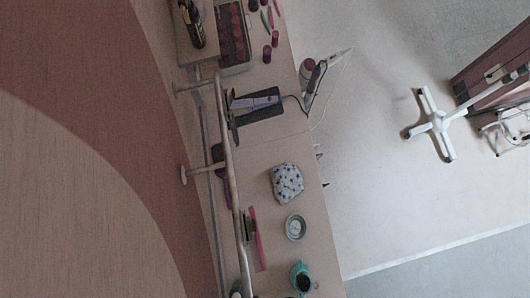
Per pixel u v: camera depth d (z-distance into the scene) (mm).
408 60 2105
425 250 1770
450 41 2139
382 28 2177
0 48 183
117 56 373
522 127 1961
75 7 286
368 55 2120
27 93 201
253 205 1010
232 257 968
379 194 1864
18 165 183
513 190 1853
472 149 1928
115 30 380
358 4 2235
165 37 678
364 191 1870
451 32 2158
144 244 363
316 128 1984
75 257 224
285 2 2249
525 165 1893
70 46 266
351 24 2189
